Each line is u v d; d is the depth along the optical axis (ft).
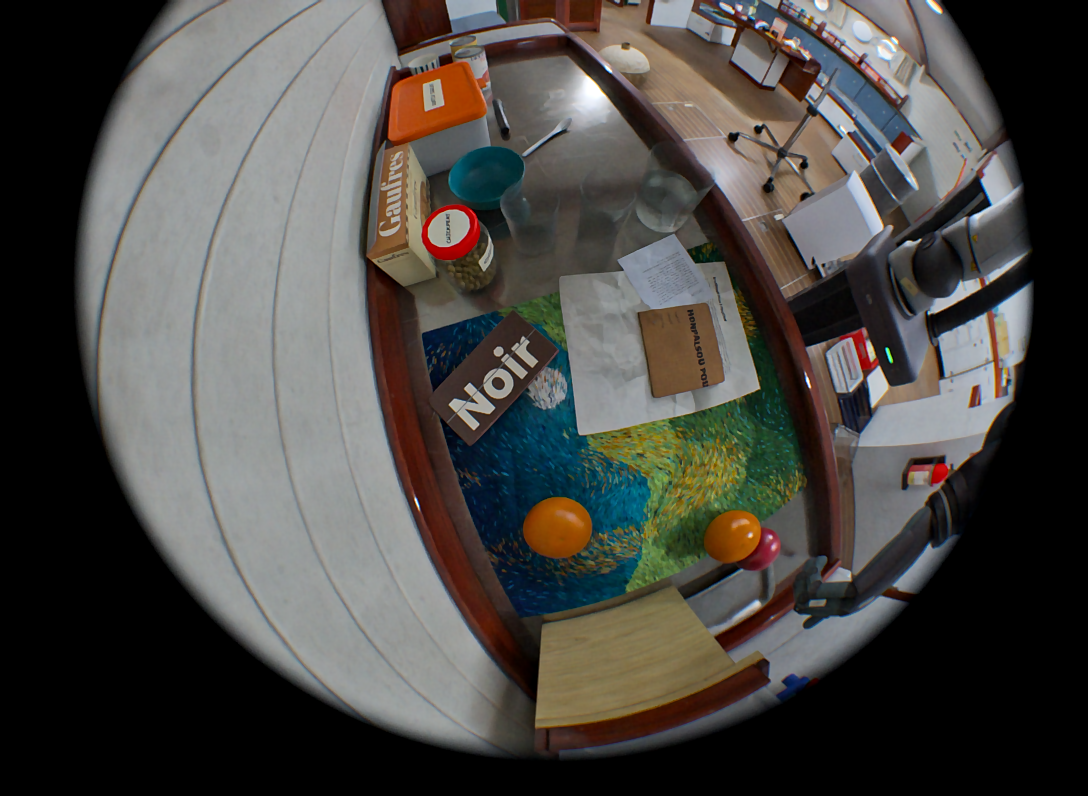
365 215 1.215
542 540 0.705
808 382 0.971
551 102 1.862
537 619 0.683
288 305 0.570
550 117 1.785
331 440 0.561
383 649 0.185
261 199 0.498
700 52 8.468
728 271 1.331
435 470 0.988
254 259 0.460
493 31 2.325
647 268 1.332
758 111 6.811
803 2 5.319
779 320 1.111
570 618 0.682
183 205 0.219
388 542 0.536
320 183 0.827
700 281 1.306
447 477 0.979
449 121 1.255
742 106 6.821
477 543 0.860
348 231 1.007
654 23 9.594
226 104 0.298
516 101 1.874
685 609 0.539
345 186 1.029
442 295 1.291
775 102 7.276
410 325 1.234
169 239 0.185
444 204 1.495
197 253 0.268
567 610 0.709
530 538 0.729
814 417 0.909
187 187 0.225
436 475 0.979
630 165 1.602
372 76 1.452
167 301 0.175
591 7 7.571
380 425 0.834
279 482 0.319
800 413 1.002
